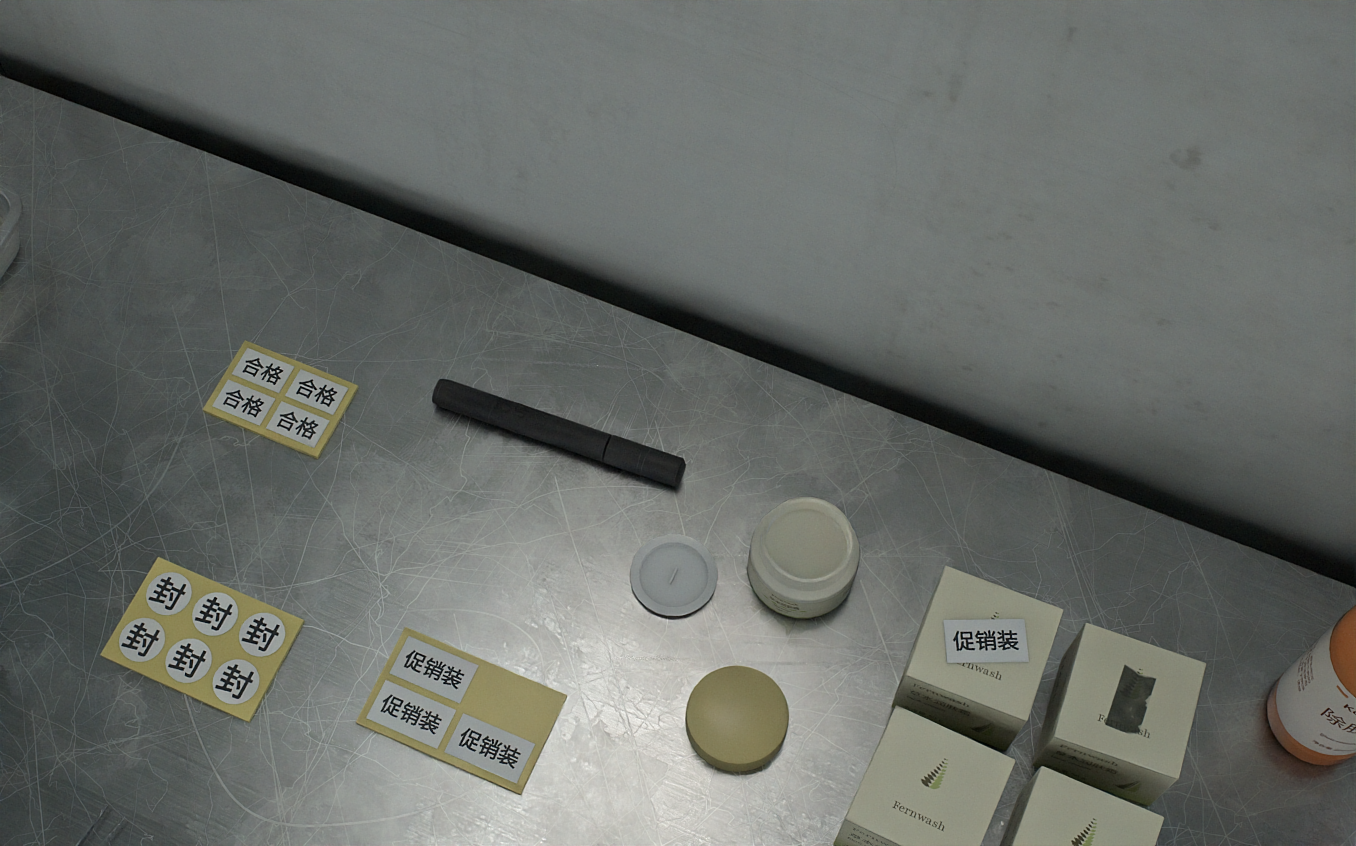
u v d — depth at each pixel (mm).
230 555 921
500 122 937
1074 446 979
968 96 764
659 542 924
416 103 955
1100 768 845
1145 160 752
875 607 913
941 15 727
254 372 967
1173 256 800
